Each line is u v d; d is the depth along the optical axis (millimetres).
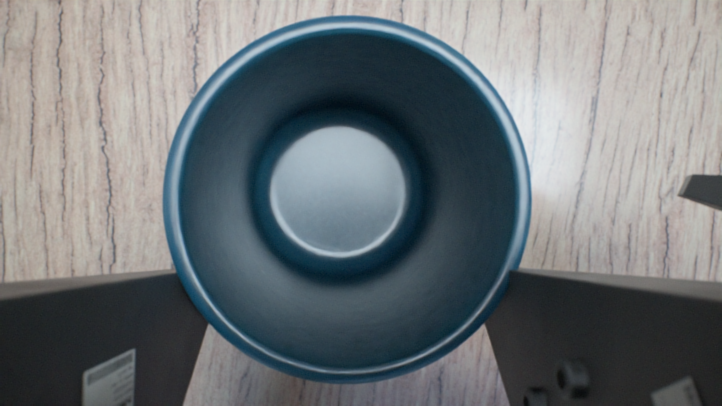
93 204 203
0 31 197
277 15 206
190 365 114
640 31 219
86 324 69
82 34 199
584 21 217
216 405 212
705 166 225
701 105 224
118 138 203
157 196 205
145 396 89
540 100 217
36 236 202
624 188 223
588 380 75
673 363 55
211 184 125
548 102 217
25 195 201
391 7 209
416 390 220
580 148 220
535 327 96
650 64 221
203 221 118
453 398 221
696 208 226
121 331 79
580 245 222
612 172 222
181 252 105
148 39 202
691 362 52
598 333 72
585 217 222
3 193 200
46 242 203
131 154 204
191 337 115
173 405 103
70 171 202
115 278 85
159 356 95
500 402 223
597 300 72
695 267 228
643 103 221
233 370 212
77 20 199
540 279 93
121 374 79
